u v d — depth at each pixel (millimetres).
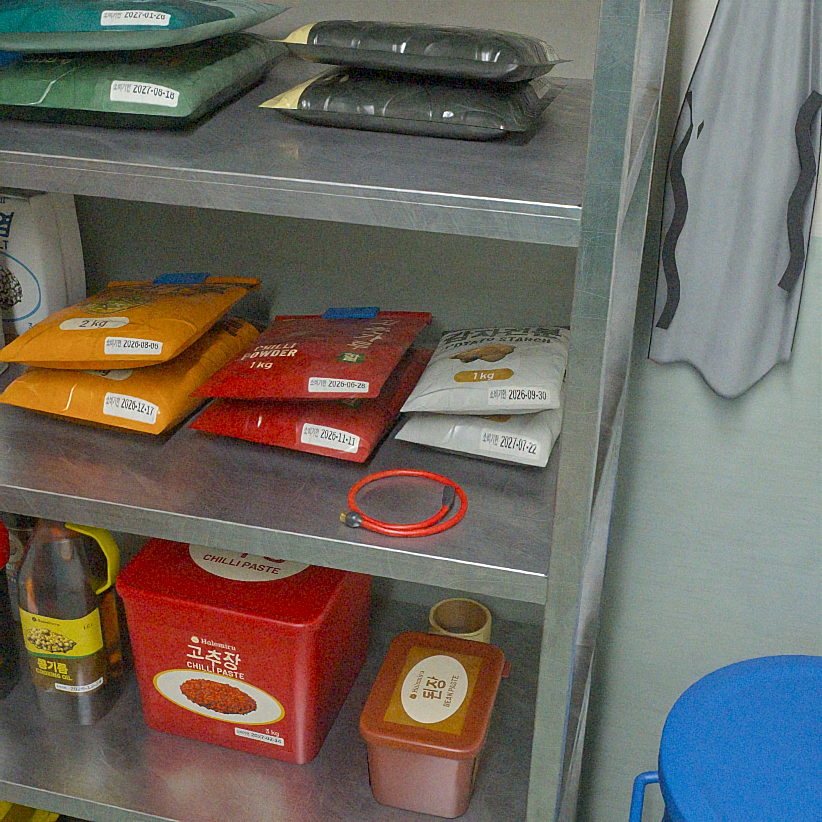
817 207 1399
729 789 1416
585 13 1368
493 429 1276
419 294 1583
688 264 1439
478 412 1263
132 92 1097
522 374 1259
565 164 1049
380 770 1396
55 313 1364
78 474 1254
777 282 1428
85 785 1448
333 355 1297
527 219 957
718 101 1348
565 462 1046
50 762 1481
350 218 996
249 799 1434
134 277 1686
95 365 1293
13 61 1156
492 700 1418
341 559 1161
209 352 1402
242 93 1273
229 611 1383
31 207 1435
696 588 1677
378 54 1105
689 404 1554
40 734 1525
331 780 1464
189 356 1377
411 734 1367
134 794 1437
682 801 1397
